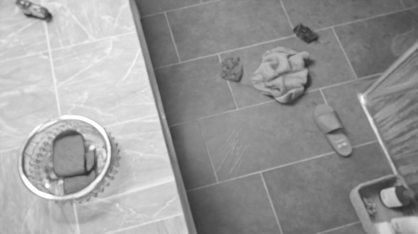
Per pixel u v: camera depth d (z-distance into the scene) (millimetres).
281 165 1647
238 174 1635
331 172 1634
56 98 1000
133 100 996
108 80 1017
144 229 882
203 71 1811
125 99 997
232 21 1906
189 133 1702
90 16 1089
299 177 1628
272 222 1564
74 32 1070
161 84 1789
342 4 1935
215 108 1744
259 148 1675
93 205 902
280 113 1731
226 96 1764
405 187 1418
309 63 1819
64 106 992
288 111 1734
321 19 1905
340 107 1738
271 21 1904
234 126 1712
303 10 1925
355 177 1625
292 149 1671
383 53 1834
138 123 973
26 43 1060
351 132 1696
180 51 1850
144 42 1624
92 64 1034
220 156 1664
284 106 1743
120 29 1072
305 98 1756
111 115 982
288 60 1763
